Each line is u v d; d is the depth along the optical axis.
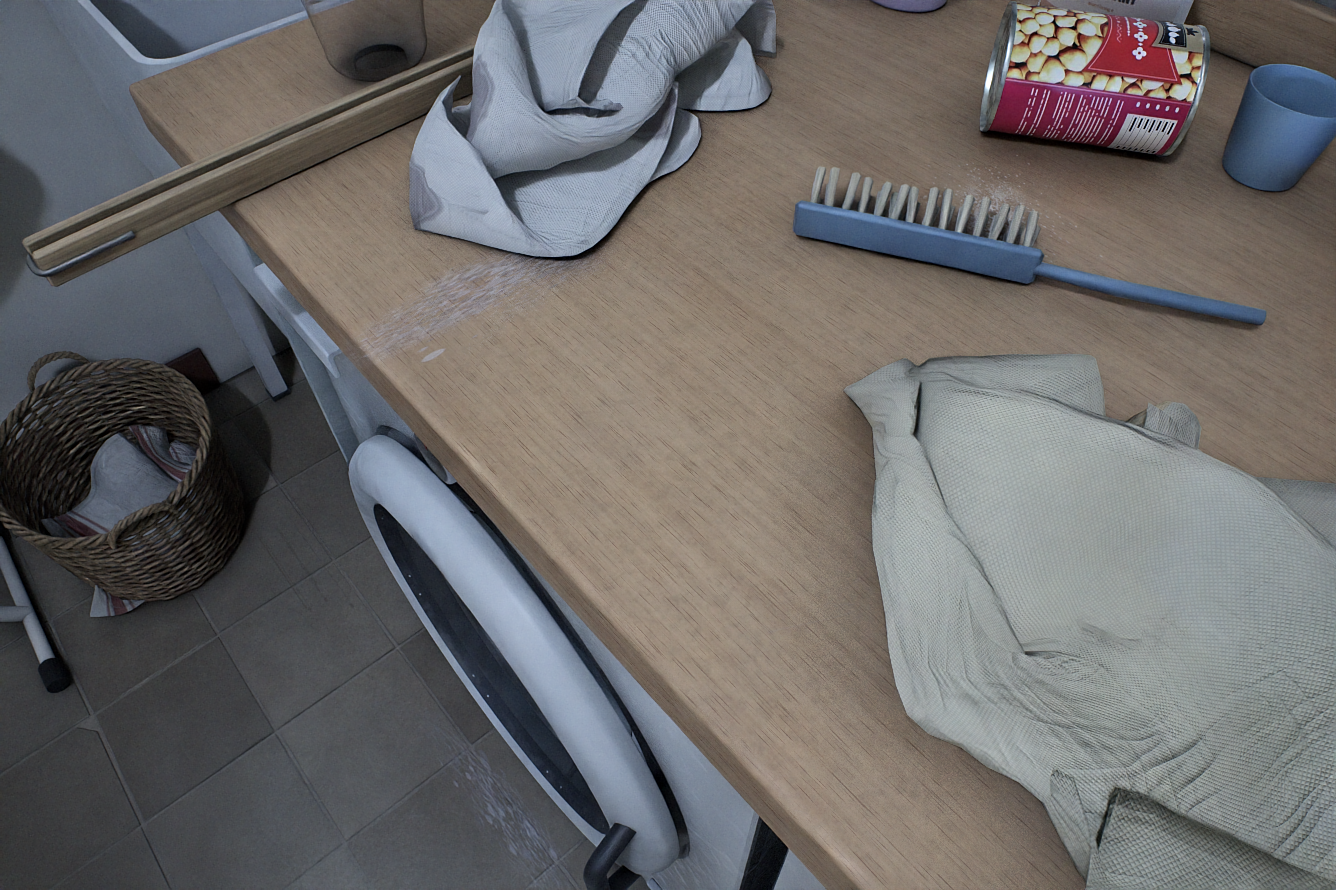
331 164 0.535
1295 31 0.571
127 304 1.432
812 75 0.596
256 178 0.511
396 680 1.273
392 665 1.288
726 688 0.322
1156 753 0.295
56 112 1.195
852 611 0.342
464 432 0.400
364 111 0.536
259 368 1.546
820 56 0.612
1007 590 0.311
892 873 0.282
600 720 0.615
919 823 0.292
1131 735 0.298
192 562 1.312
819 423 0.402
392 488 0.681
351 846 1.128
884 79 0.592
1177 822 0.267
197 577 1.352
